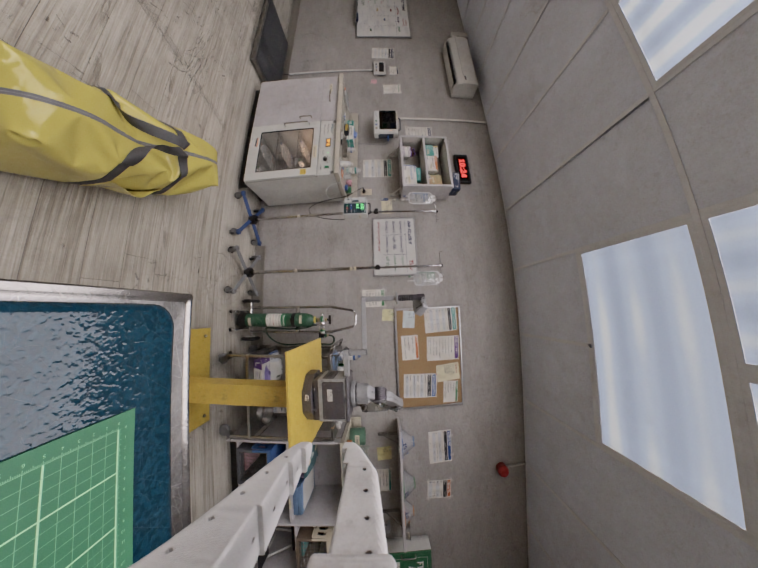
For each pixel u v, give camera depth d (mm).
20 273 512
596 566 1026
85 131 490
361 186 2137
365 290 1974
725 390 612
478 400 1847
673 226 767
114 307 176
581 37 1084
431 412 1819
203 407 1197
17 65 357
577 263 1289
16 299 126
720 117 599
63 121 433
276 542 1471
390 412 1809
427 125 2292
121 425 169
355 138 2205
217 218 1449
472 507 1682
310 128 1706
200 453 1136
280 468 70
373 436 1769
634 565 842
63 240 614
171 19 962
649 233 861
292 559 1352
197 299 1248
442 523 1652
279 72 2222
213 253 1409
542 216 1615
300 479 1439
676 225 756
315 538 1266
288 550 1415
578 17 1078
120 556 150
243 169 1718
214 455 1241
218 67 1352
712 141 627
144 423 192
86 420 145
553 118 1381
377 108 2311
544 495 1496
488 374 1888
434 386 1846
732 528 564
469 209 2139
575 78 1159
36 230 547
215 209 1425
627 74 875
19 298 127
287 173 1626
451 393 1840
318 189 1850
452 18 2652
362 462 76
